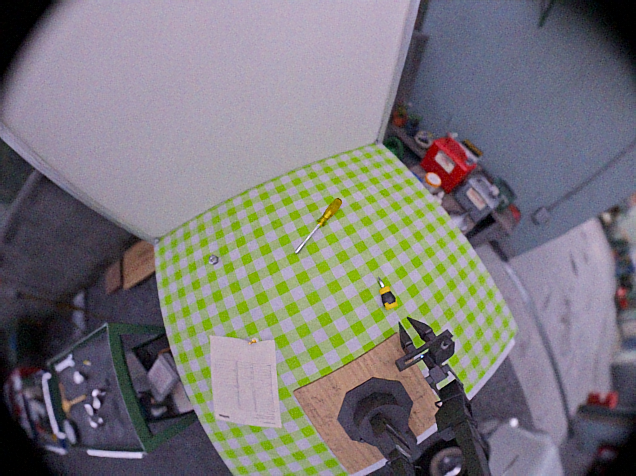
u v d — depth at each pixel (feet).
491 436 1.489
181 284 1.651
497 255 4.340
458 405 0.634
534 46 1.104
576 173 1.673
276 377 1.339
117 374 0.797
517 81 1.942
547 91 1.478
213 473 1.823
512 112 2.498
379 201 2.124
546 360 2.755
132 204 1.283
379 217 2.030
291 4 0.675
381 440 0.699
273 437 1.072
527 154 2.669
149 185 1.288
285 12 0.720
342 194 2.153
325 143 2.175
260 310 1.594
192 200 1.787
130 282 3.493
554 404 1.943
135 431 0.578
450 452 1.879
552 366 2.612
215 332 1.476
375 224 1.992
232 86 1.071
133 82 0.578
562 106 1.354
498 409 2.454
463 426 0.483
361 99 1.781
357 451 0.993
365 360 1.382
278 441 1.056
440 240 1.924
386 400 1.074
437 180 2.703
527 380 2.634
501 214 3.345
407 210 2.082
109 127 0.666
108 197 1.027
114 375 0.850
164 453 1.785
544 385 2.397
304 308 1.617
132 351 1.772
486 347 1.391
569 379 2.160
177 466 1.675
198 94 0.969
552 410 1.862
